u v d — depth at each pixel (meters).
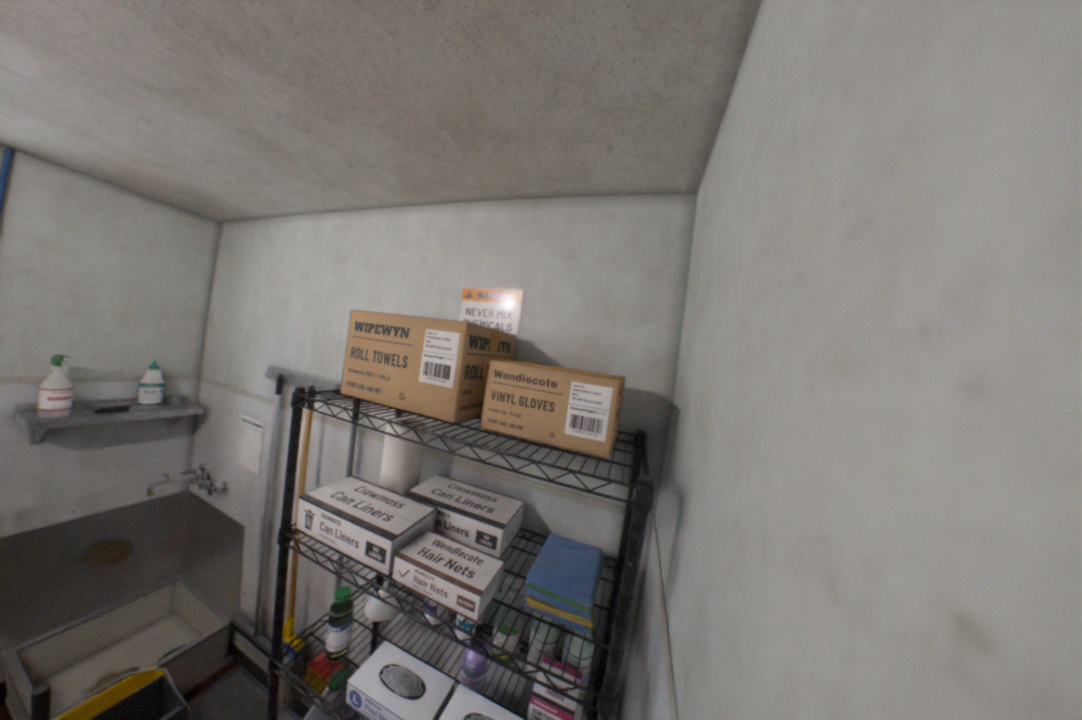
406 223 1.180
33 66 0.609
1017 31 0.084
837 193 0.178
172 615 1.578
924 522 0.099
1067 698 0.057
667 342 0.843
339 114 0.699
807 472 0.175
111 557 1.376
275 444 1.355
